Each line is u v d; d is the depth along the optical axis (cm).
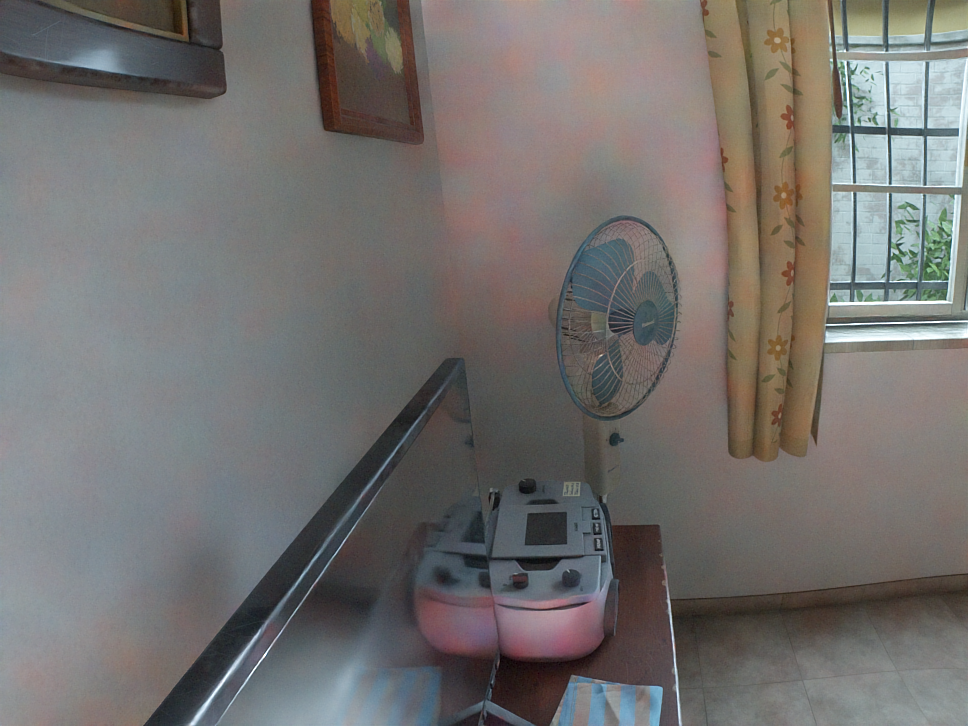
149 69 38.1
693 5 111.0
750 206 106.3
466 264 143.7
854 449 137.6
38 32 27.8
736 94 98.9
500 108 129.0
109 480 38.5
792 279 107.4
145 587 40.9
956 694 112.1
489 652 64.2
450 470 51.1
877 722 109.8
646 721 61.2
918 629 133.4
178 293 47.9
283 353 66.2
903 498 138.6
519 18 120.5
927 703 111.3
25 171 30.5
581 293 101.2
